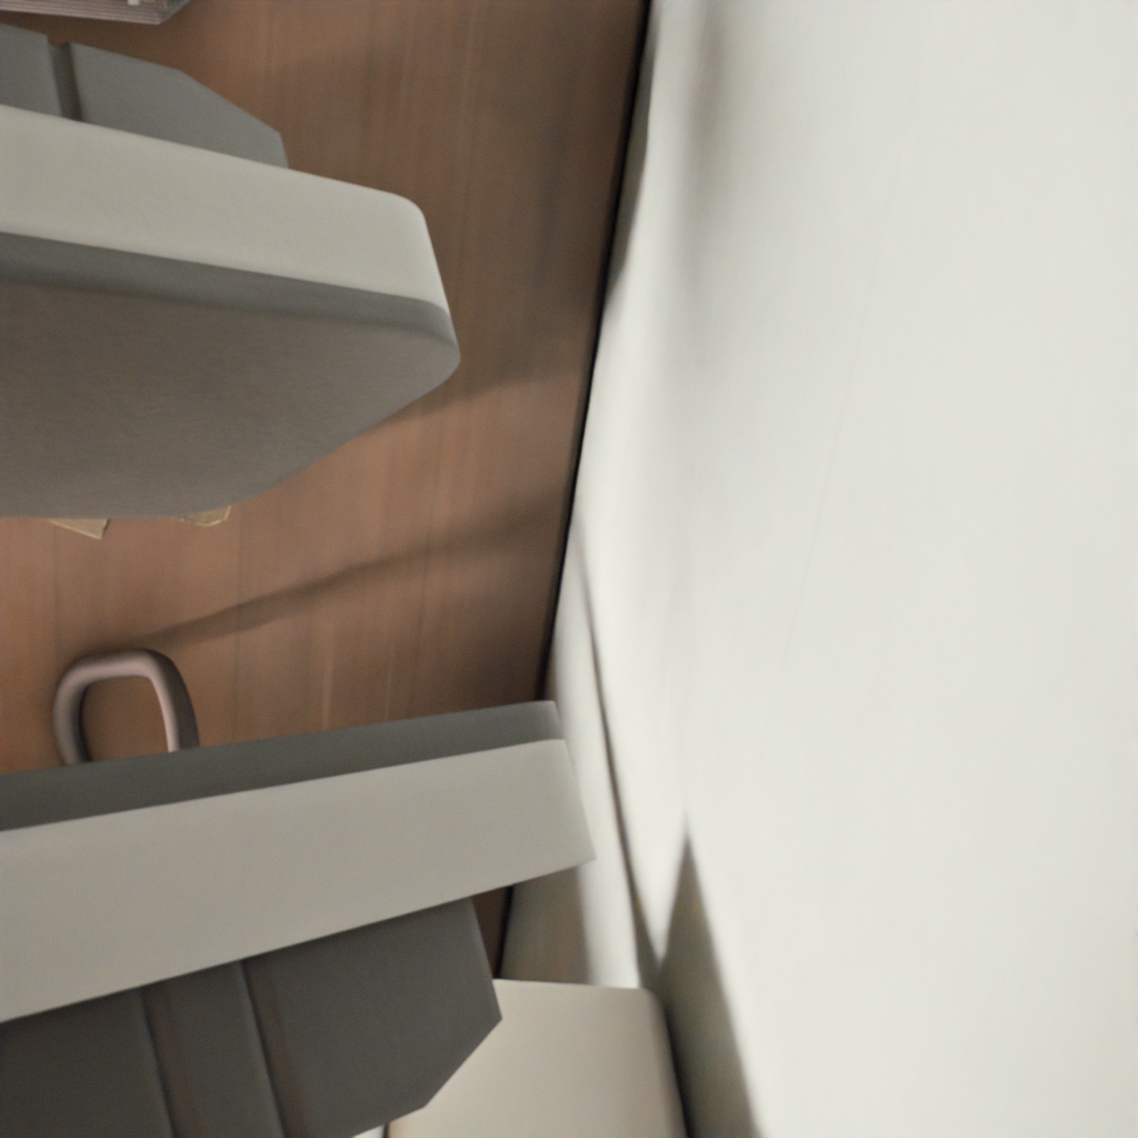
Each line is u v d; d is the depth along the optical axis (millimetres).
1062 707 96
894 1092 119
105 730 384
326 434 67
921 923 117
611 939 257
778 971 155
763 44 202
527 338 343
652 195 288
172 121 57
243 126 60
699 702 206
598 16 310
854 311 150
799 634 160
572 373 348
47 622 368
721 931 181
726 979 176
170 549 361
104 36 304
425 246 61
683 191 254
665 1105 184
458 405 350
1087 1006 89
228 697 382
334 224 57
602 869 274
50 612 367
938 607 120
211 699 382
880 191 145
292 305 53
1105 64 97
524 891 396
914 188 135
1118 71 95
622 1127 180
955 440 120
